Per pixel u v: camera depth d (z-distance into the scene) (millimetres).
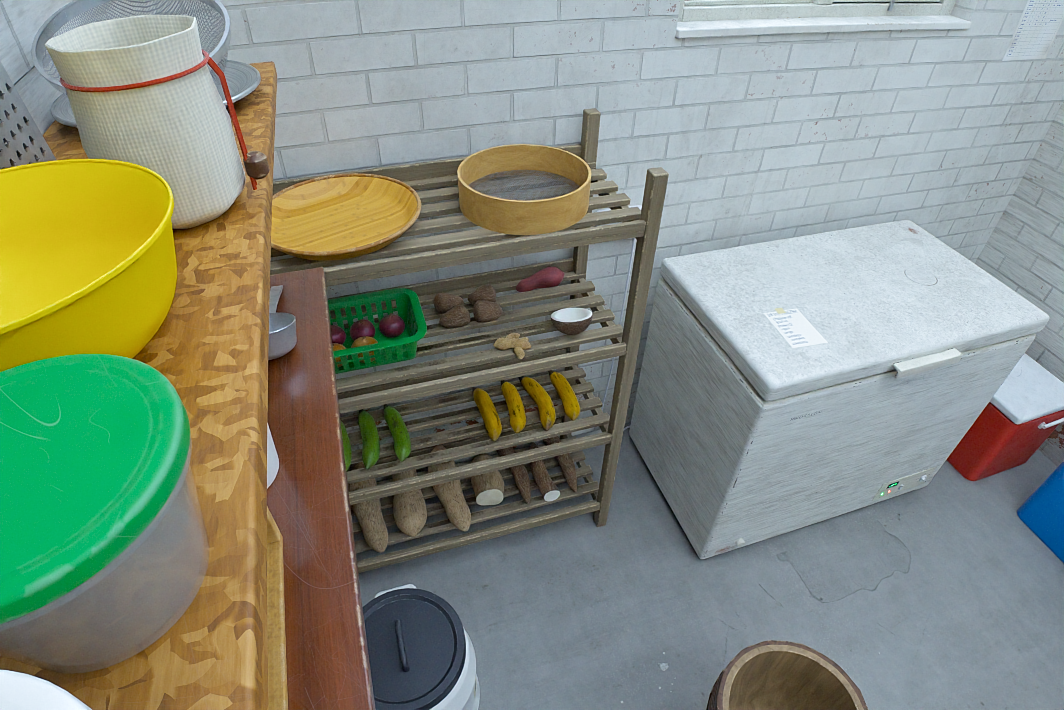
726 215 1888
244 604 232
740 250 1848
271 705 490
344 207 1351
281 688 500
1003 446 2086
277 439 721
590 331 1589
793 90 1661
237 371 332
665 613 1850
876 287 1712
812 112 1729
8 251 362
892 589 1905
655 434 2100
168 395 210
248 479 278
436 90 1377
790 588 1912
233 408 311
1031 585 1906
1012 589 1897
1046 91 1954
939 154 1996
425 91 1371
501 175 1461
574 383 2103
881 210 2089
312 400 770
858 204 2035
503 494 2035
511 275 1744
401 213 1325
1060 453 2263
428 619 1384
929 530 2071
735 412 1575
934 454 1992
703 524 1873
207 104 409
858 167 1924
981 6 1656
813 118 1744
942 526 2082
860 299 1666
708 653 1757
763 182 1846
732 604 1872
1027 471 2266
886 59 1683
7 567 159
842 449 1738
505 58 1376
